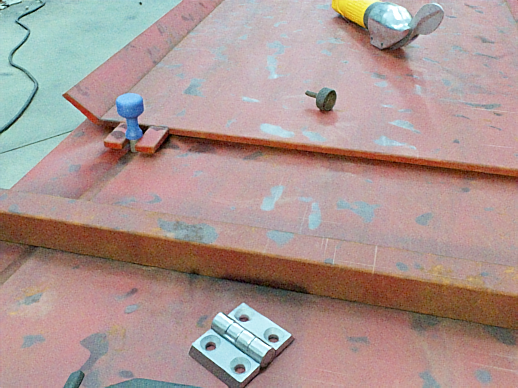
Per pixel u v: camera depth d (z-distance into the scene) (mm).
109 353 330
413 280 342
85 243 396
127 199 462
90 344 335
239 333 326
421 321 351
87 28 1650
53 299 366
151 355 328
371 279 349
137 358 327
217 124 545
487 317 344
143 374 317
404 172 498
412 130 535
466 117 559
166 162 512
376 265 350
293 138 522
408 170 501
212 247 368
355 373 318
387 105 582
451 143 514
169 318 353
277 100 592
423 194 469
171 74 651
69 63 1416
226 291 373
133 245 385
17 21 1681
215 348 328
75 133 559
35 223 397
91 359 326
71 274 387
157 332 343
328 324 349
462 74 652
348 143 514
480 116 561
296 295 370
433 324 349
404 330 345
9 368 321
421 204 457
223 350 323
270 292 372
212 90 613
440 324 349
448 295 342
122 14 1768
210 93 607
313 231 427
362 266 350
